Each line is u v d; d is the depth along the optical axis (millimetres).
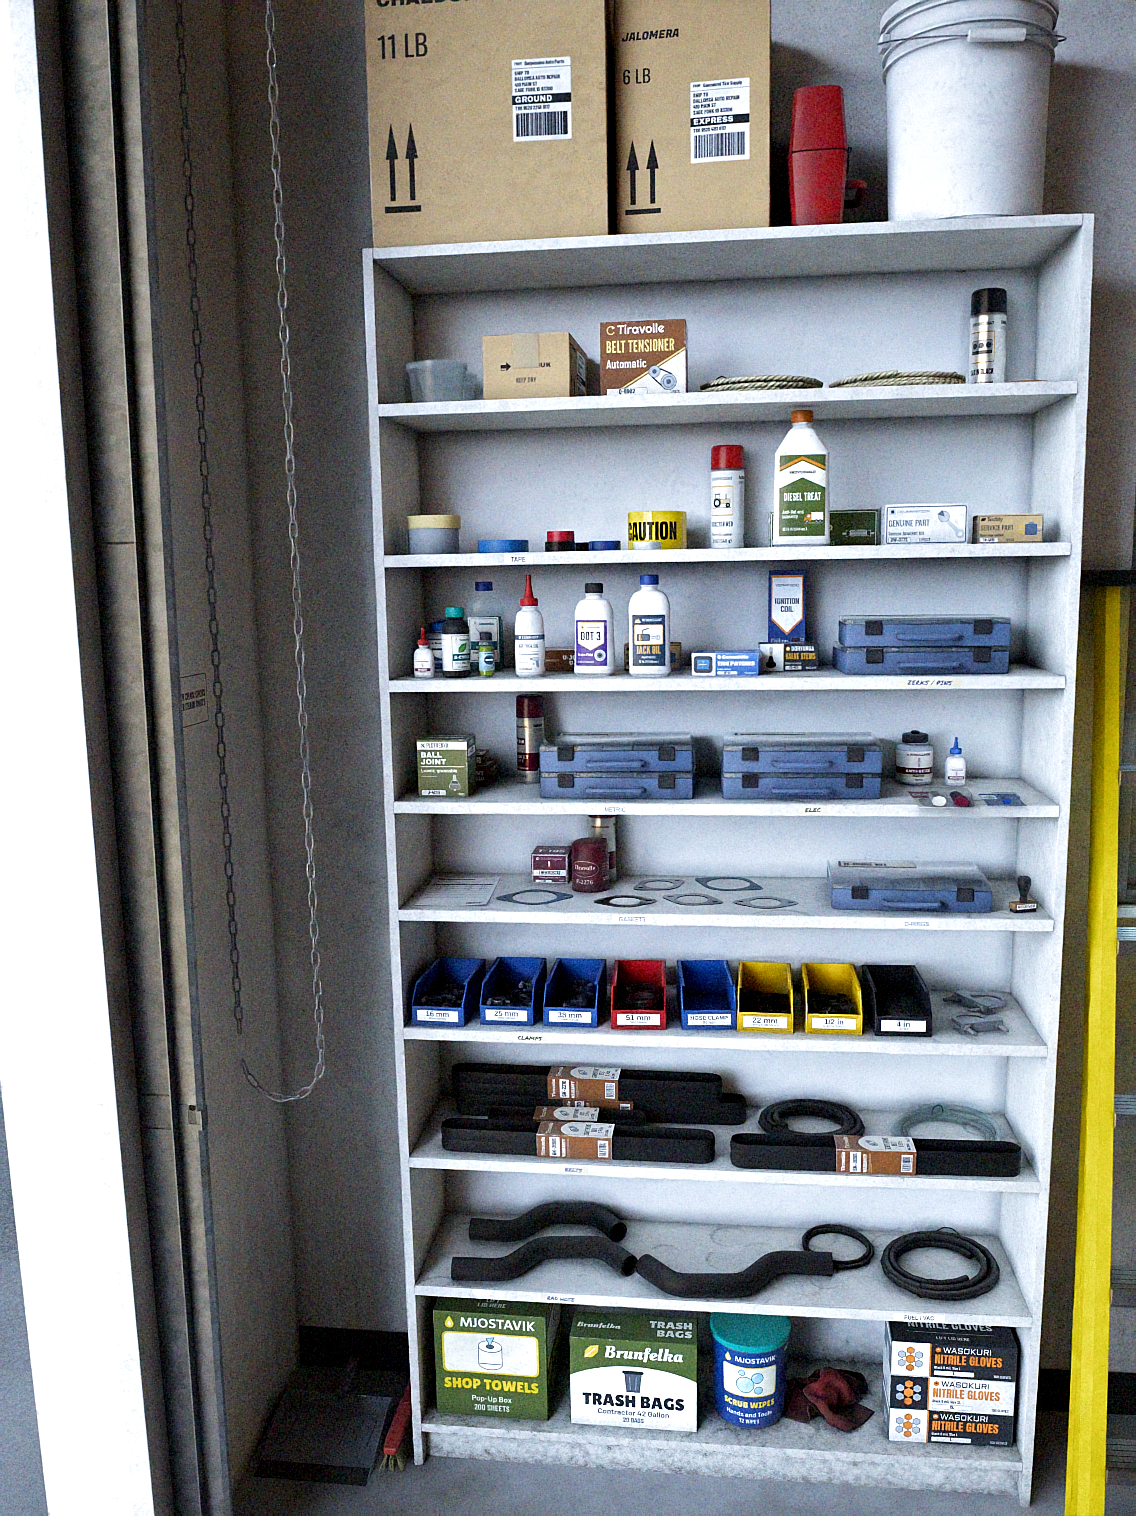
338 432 2506
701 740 2507
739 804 2220
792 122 2079
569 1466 2518
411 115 2111
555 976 2510
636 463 2435
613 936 2597
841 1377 2525
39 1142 2016
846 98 2285
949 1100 2562
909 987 2456
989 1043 2238
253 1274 2572
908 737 2375
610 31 2217
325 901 2673
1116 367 2301
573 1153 2393
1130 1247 2571
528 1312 2493
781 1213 2649
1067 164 2255
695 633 2474
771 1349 2439
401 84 2104
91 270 1843
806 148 2065
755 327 2365
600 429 2433
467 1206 2740
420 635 2506
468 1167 2402
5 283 1792
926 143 2027
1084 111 2237
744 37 2069
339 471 2519
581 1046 2645
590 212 2107
